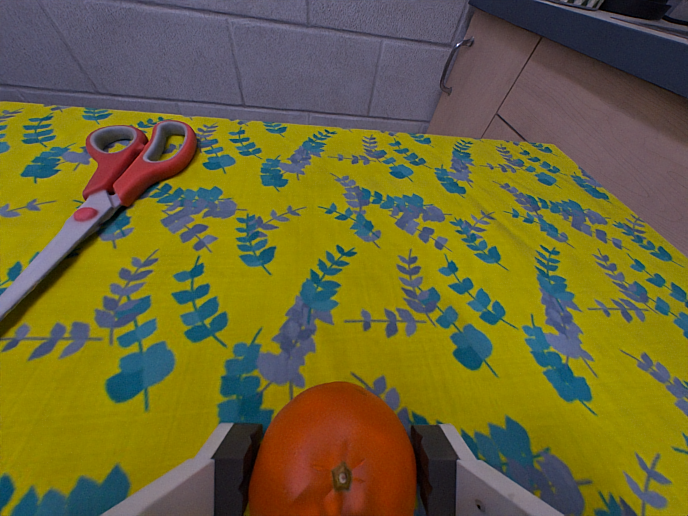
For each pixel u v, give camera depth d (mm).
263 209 168
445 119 705
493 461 98
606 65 328
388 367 115
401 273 149
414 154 240
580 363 128
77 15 535
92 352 104
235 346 112
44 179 160
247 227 156
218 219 158
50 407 91
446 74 702
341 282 140
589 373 125
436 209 192
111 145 190
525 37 447
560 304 150
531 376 120
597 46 318
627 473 101
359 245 159
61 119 203
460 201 202
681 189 264
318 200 181
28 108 207
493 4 491
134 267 130
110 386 97
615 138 319
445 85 703
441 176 222
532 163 260
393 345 121
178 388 100
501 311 141
